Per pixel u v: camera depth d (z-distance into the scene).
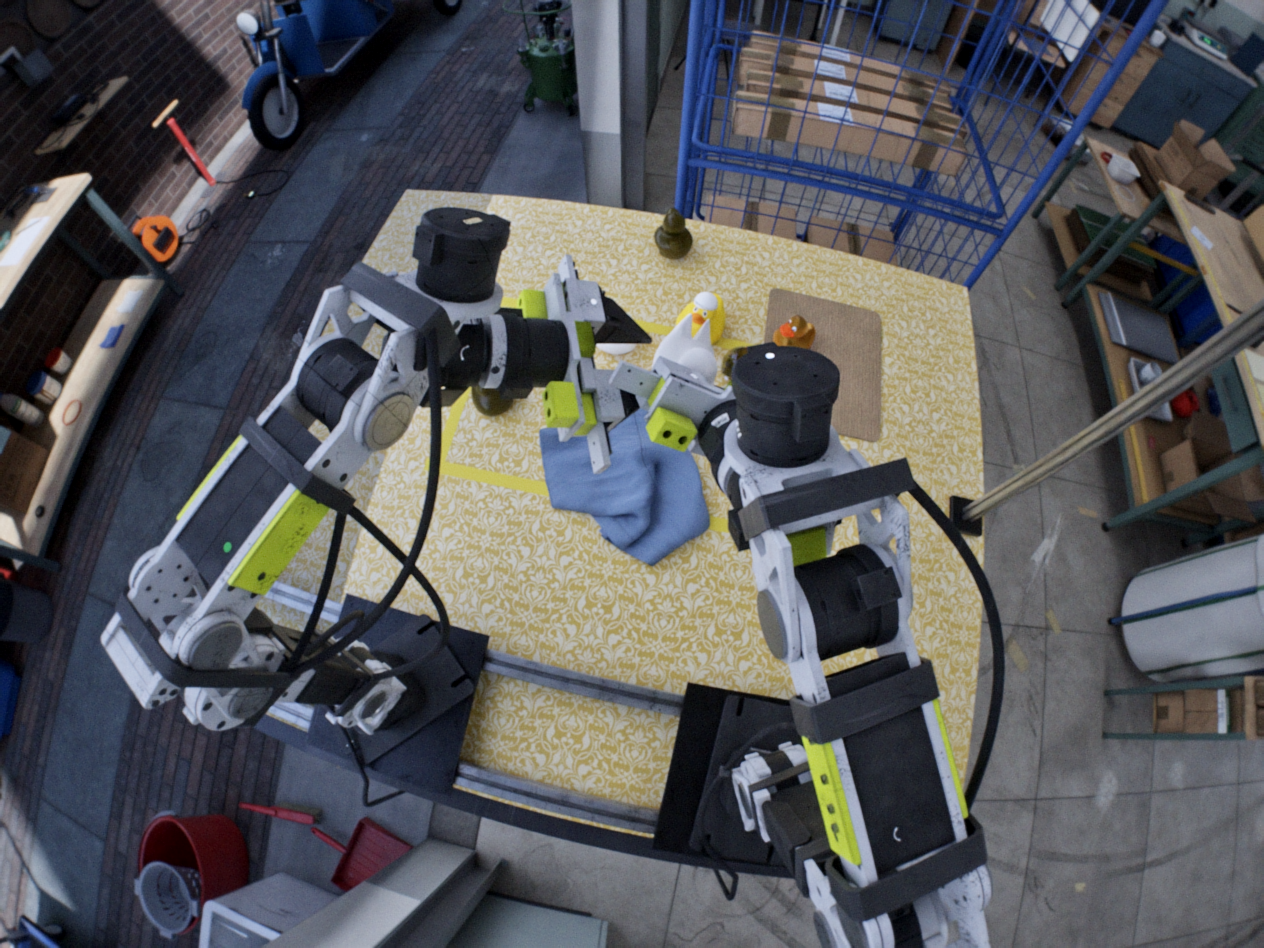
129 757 1.416
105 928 1.163
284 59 2.217
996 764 1.476
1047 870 1.328
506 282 0.976
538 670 0.712
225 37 2.260
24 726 1.404
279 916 1.067
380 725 0.604
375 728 0.595
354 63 2.877
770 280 0.983
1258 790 1.335
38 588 1.616
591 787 0.683
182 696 0.306
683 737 0.676
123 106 1.820
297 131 2.523
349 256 2.191
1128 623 1.552
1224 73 2.066
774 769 0.505
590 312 0.459
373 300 0.313
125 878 1.249
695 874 1.386
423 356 0.316
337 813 1.418
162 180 2.240
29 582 1.623
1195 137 1.510
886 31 2.914
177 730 1.471
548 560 0.795
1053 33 0.801
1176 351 1.858
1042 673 1.578
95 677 1.509
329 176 2.412
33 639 1.490
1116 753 1.456
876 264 1.008
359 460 0.340
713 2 1.169
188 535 0.288
